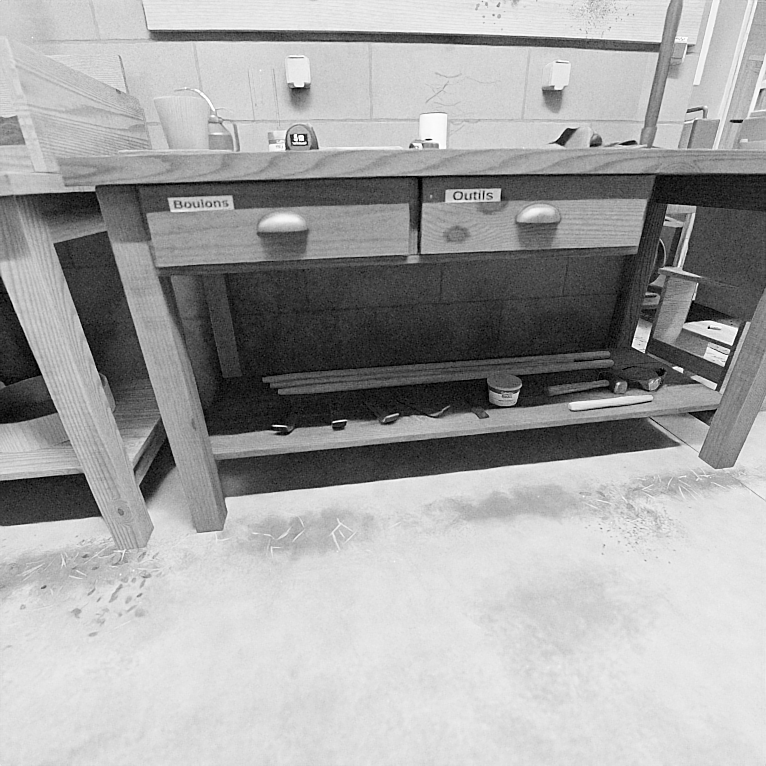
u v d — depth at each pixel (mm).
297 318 1513
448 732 675
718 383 1453
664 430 1468
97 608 887
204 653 799
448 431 1138
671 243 2900
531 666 766
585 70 1288
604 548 1008
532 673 754
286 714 703
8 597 912
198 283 1409
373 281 1493
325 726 686
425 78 1239
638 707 698
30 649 806
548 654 784
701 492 1176
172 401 905
